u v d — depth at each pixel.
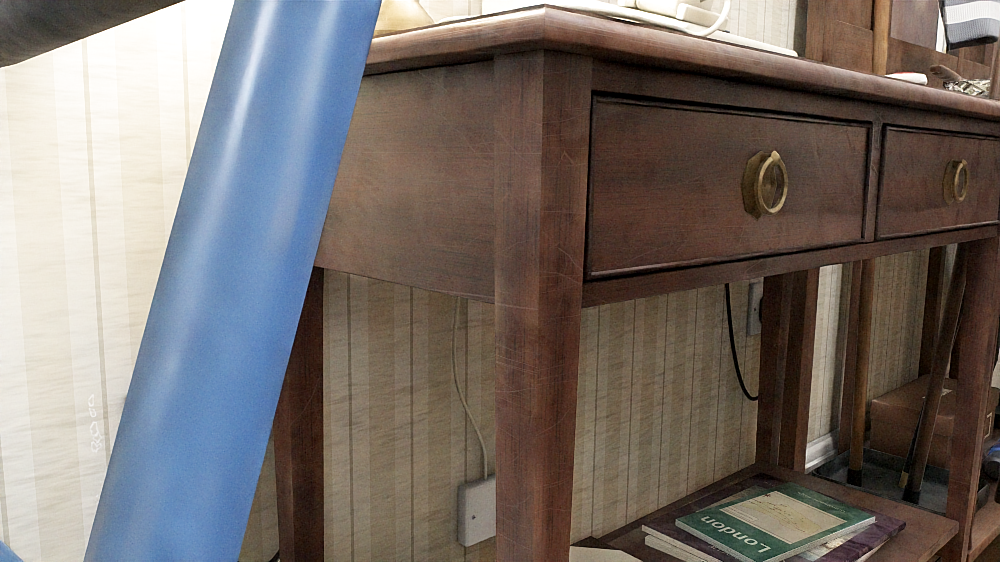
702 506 1.040
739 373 1.240
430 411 0.849
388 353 0.802
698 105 0.501
